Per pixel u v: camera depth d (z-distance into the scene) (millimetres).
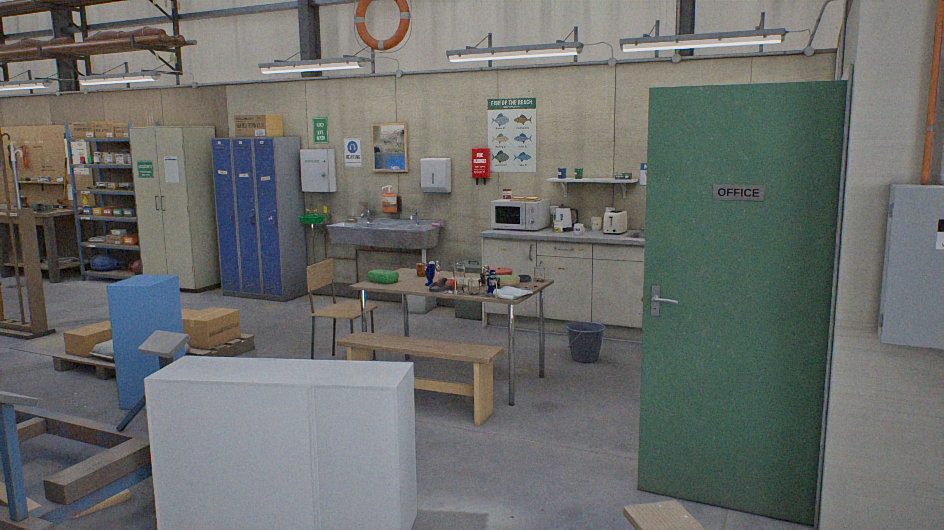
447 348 4657
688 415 3525
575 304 6418
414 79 7373
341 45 7944
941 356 2821
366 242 7486
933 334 2690
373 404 3085
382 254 7886
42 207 9103
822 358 3205
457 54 6605
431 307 7529
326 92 7849
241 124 7938
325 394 3107
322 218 7861
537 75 6820
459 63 7382
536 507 3563
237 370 3309
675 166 3361
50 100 9745
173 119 8856
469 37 7287
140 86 9329
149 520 3490
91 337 5702
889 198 2794
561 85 6738
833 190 3077
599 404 4890
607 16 6684
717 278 3357
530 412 4769
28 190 10217
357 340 4867
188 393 3190
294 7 7983
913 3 2671
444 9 7353
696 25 6372
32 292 6668
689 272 3411
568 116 6759
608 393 5091
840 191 3010
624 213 6442
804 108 3077
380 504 3156
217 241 8739
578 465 4003
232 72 8641
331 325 7012
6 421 2896
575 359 5795
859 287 2905
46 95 9762
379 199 7787
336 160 7939
